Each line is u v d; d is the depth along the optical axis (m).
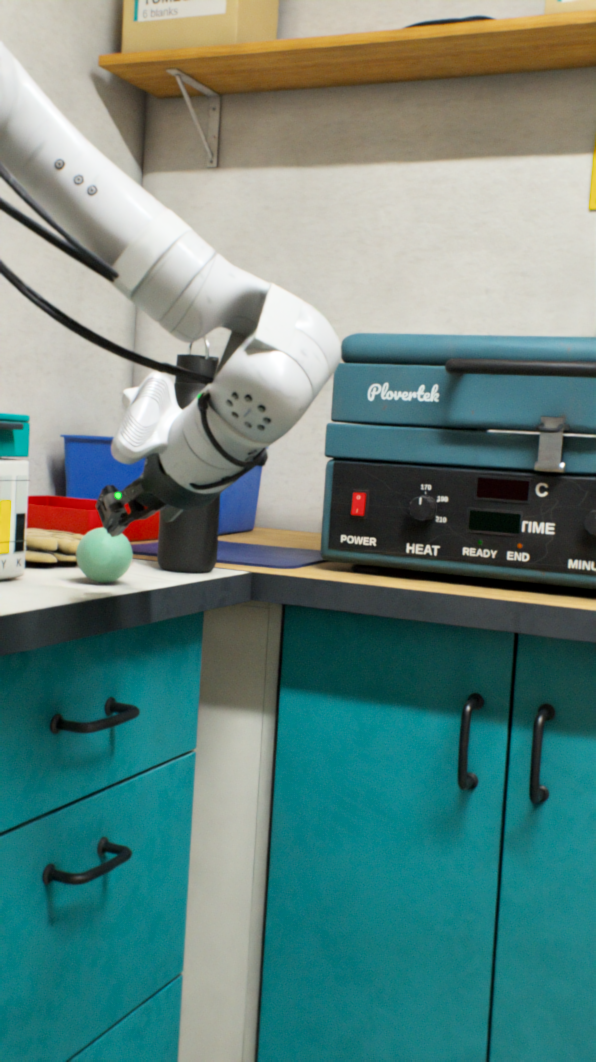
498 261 2.011
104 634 1.271
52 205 0.905
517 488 1.430
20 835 1.169
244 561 1.563
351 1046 1.519
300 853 1.538
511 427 1.437
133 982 1.391
